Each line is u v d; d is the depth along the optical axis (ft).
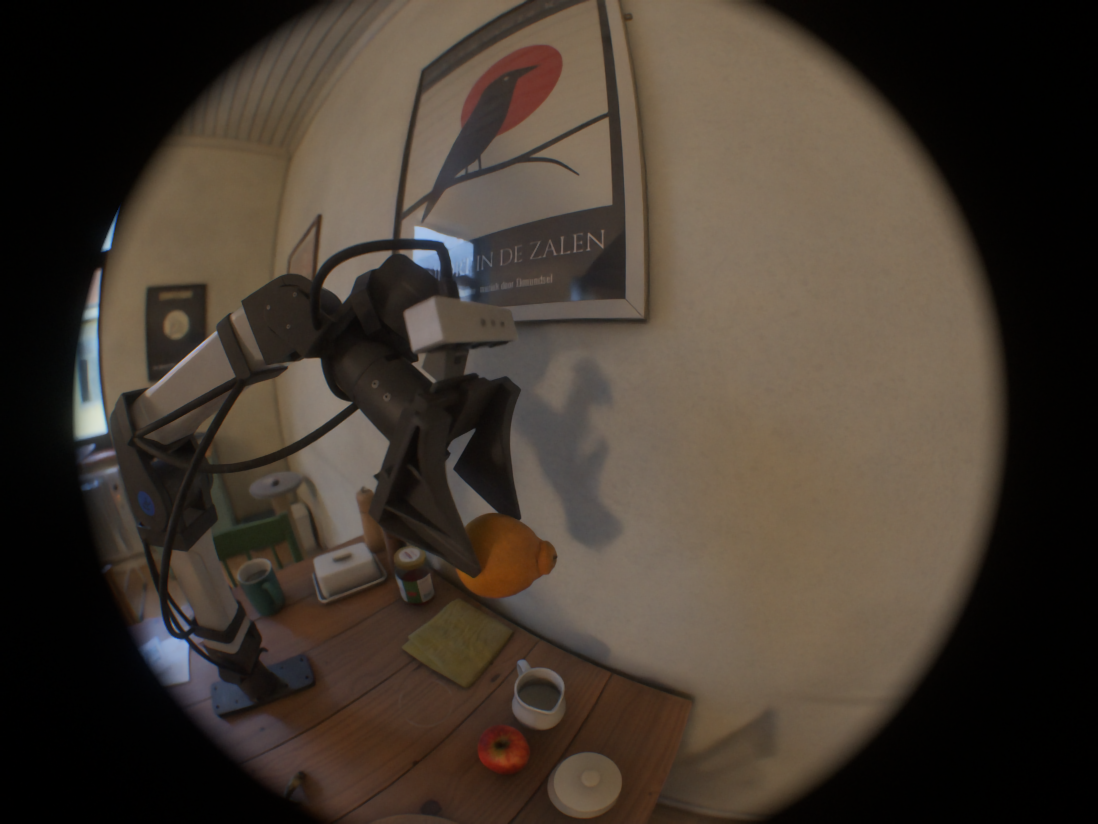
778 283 0.672
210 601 0.547
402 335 0.685
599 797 0.464
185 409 0.417
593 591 1.239
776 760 0.679
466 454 0.838
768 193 0.612
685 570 0.978
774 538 0.779
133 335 2.274
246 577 1.199
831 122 0.390
